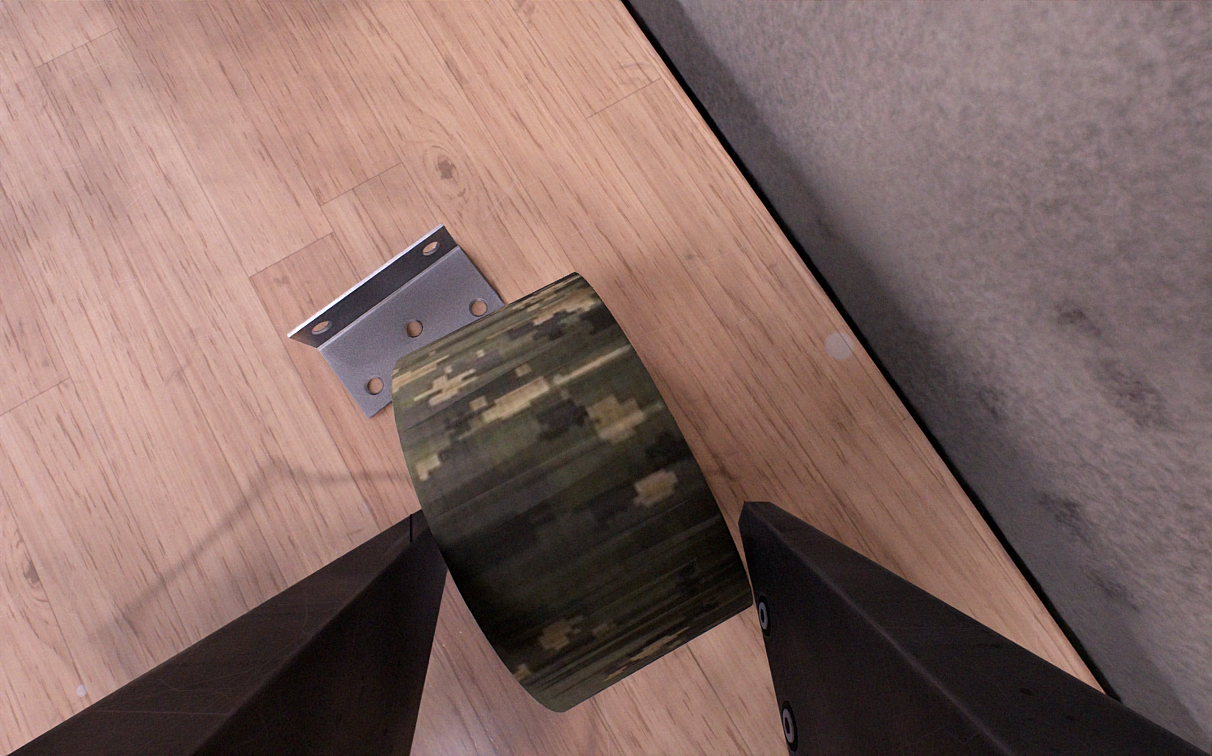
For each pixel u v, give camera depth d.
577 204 0.249
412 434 0.125
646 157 0.254
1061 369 0.205
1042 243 0.184
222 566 0.222
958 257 0.220
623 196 0.250
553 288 0.152
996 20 0.159
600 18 0.266
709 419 0.233
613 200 0.250
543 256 0.245
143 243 0.245
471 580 0.115
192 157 0.252
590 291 0.141
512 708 0.214
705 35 0.295
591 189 0.251
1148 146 0.143
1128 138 0.146
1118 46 0.137
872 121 0.222
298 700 0.068
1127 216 0.156
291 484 0.228
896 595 0.082
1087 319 0.183
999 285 0.209
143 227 0.246
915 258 0.242
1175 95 0.132
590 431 0.120
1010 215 0.189
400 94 0.258
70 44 0.262
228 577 0.221
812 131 0.258
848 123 0.235
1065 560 0.261
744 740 0.212
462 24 0.265
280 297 0.241
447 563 0.115
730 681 0.216
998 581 0.223
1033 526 0.269
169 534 0.224
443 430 0.124
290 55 0.262
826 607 0.088
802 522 0.120
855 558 0.098
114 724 0.055
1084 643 0.283
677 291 0.243
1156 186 0.146
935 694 0.059
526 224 0.248
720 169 0.253
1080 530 0.241
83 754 0.051
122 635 0.218
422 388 0.133
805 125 0.261
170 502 0.226
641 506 0.118
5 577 0.221
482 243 0.246
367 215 0.248
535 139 0.255
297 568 0.222
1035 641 0.219
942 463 0.231
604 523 0.117
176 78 0.259
